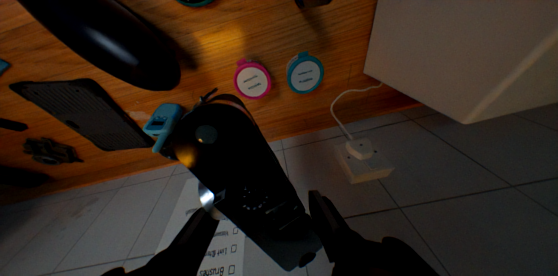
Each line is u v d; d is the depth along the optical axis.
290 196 0.068
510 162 0.253
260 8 0.253
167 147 0.317
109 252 0.301
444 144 0.306
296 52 0.313
